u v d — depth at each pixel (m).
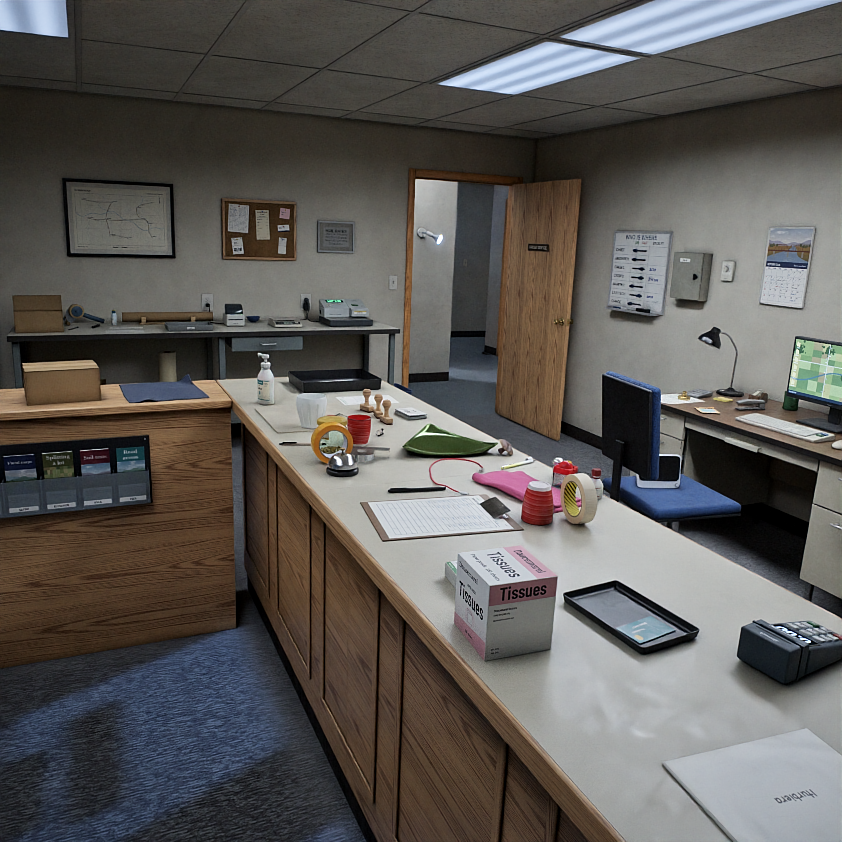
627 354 5.451
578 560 1.469
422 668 1.489
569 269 5.667
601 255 5.649
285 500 2.487
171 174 5.214
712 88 4.015
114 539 2.705
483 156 6.166
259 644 2.881
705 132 4.627
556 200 5.761
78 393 2.599
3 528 2.537
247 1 2.807
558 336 5.858
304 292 5.811
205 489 2.803
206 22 3.126
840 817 0.810
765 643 1.079
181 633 2.897
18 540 2.567
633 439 3.255
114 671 2.661
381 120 5.665
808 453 3.211
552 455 5.606
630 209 5.315
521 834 1.161
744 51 3.229
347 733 2.003
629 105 4.627
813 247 3.991
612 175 5.469
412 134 5.871
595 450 5.788
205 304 5.515
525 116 5.213
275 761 2.242
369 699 1.811
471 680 1.070
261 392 2.666
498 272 10.124
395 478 1.923
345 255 5.878
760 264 4.318
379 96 4.682
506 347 6.598
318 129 5.561
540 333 6.089
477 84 4.161
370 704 1.807
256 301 5.673
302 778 2.176
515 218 6.322
